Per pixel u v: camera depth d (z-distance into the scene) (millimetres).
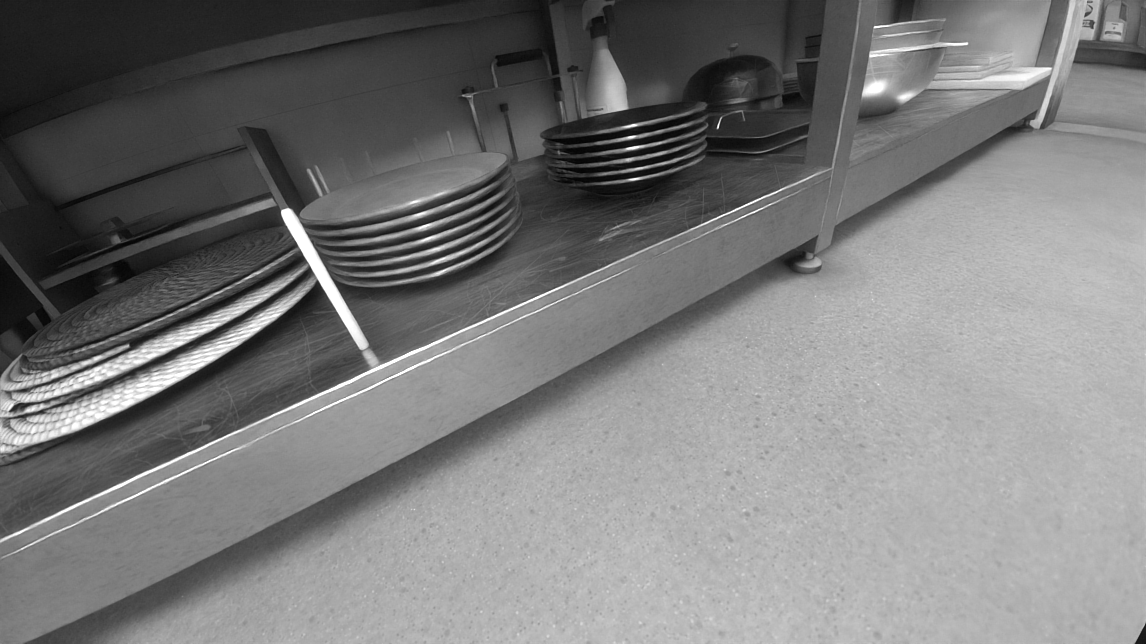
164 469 203
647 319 365
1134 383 258
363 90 723
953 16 958
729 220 364
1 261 472
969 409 287
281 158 702
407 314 307
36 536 177
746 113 741
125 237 554
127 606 276
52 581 190
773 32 1174
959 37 968
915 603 194
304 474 252
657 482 299
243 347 318
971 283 421
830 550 230
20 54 319
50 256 488
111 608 275
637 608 228
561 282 301
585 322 325
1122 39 1732
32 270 448
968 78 734
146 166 601
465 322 276
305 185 742
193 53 553
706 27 1044
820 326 416
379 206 365
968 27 939
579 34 882
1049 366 299
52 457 229
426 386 272
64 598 197
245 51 587
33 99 454
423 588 262
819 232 467
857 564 219
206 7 414
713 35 1067
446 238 317
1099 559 176
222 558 307
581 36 886
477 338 277
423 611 248
